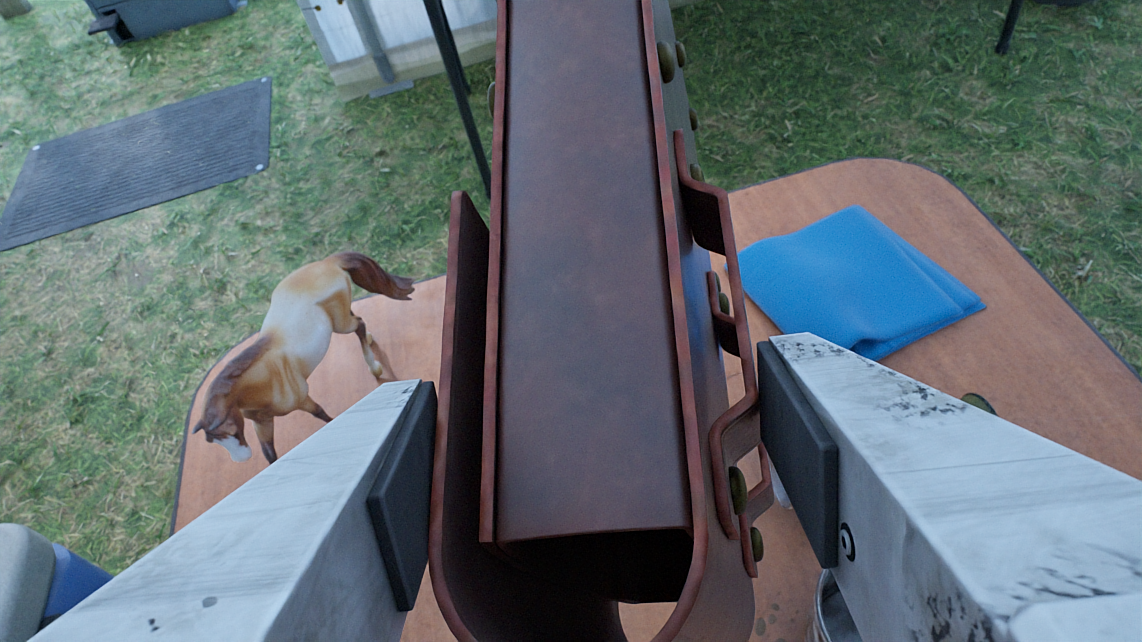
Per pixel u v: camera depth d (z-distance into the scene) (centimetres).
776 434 10.2
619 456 9.7
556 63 13.4
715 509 10.3
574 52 13.4
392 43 227.0
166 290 188.7
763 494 16.0
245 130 232.6
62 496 151.5
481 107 219.1
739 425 11.2
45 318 189.7
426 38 228.2
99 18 276.3
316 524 7.3
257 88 248.7
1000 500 6.1
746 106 198.0
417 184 199.9
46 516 148.9
